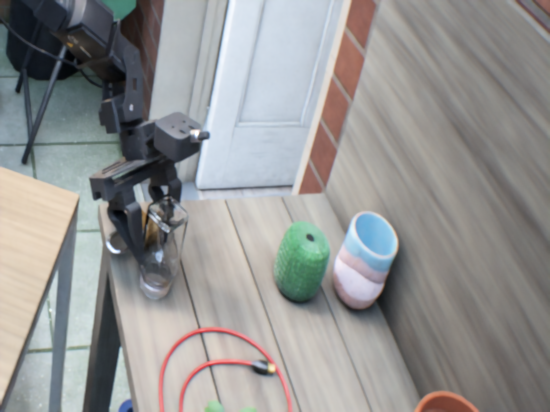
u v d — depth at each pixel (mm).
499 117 592
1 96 2644
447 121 687
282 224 947
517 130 564
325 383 752
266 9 1982
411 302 765
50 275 907
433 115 715
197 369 753
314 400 734
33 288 881
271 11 1988
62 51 2124
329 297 851
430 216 726
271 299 843
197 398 730
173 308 821
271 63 2097
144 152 775
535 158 538
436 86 707
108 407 1137
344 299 827
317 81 2150
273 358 776
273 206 973
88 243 2119
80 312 1921
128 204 779
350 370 766
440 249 704
